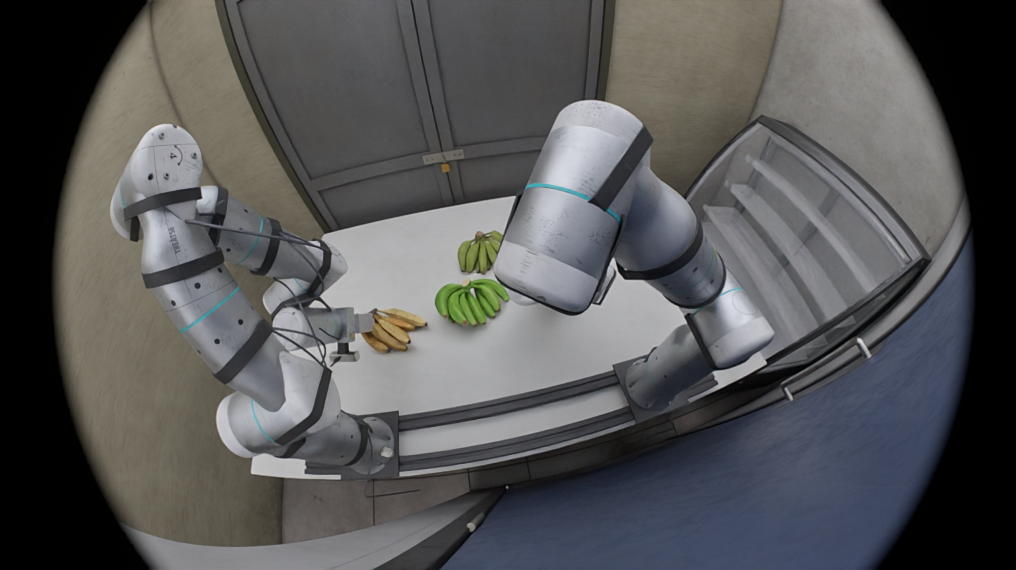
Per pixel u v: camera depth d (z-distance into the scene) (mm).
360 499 1070
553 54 943
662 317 863
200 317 192
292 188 1170
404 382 759
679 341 463
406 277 1057
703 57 977
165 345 600
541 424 665
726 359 338
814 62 654
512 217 239
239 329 236
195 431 639
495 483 1150
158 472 347
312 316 486
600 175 179
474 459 580
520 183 1448
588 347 810
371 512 1031
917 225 362
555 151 193
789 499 90
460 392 735
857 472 56
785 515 77
